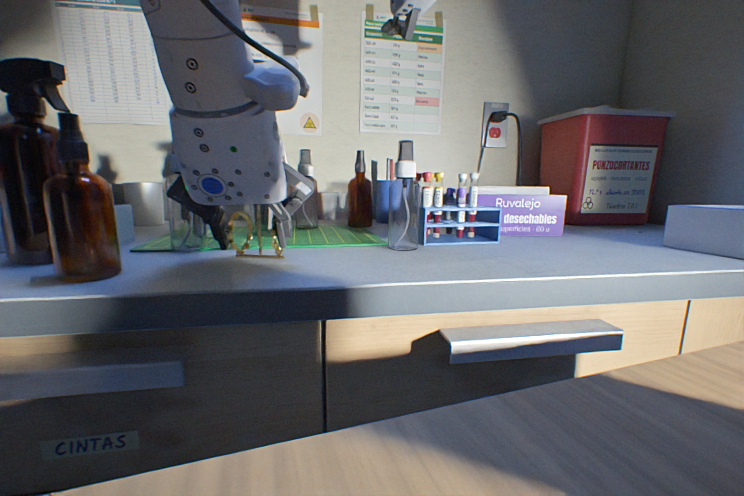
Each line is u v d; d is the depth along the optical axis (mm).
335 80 860
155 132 814
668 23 860
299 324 354
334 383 372
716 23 760
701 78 791
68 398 329
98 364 300
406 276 364
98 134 796
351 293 332
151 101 800
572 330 380
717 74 760
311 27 828
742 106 718
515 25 910
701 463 160
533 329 382
